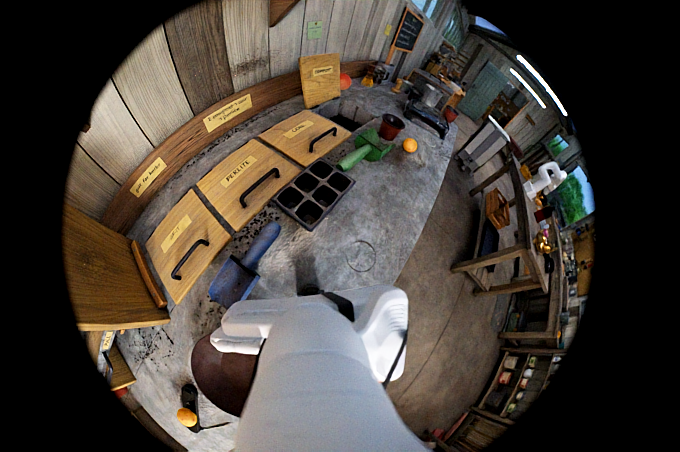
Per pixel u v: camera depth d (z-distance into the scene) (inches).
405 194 15.46
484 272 43.30
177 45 3.65
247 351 4.19
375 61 24.09
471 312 46.47
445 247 53.77
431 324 43.60
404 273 48.23
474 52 55.39
